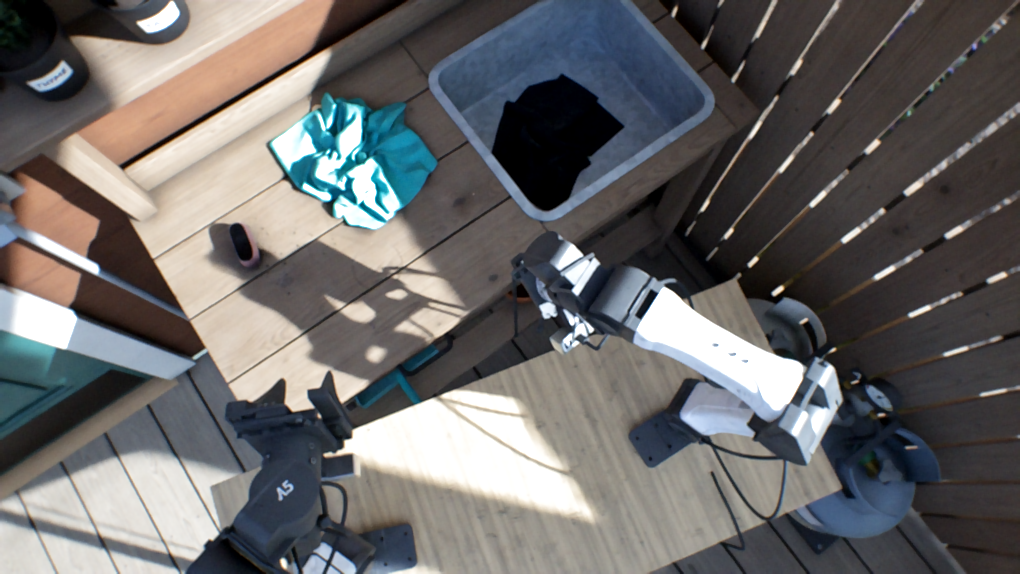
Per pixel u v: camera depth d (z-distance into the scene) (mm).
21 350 1534
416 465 1157
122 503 1957
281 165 1291
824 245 1522
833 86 1215
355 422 1793
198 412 2025
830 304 2075
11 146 868
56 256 1344
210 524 1939
